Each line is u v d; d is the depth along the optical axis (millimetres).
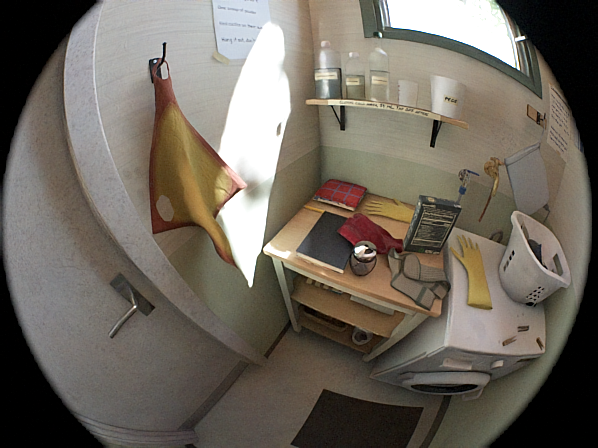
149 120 220
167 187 294
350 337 870
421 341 438
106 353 204
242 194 489
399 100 510
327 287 723
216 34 231
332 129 728
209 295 465
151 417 266
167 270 318
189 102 273
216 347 622
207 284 451
